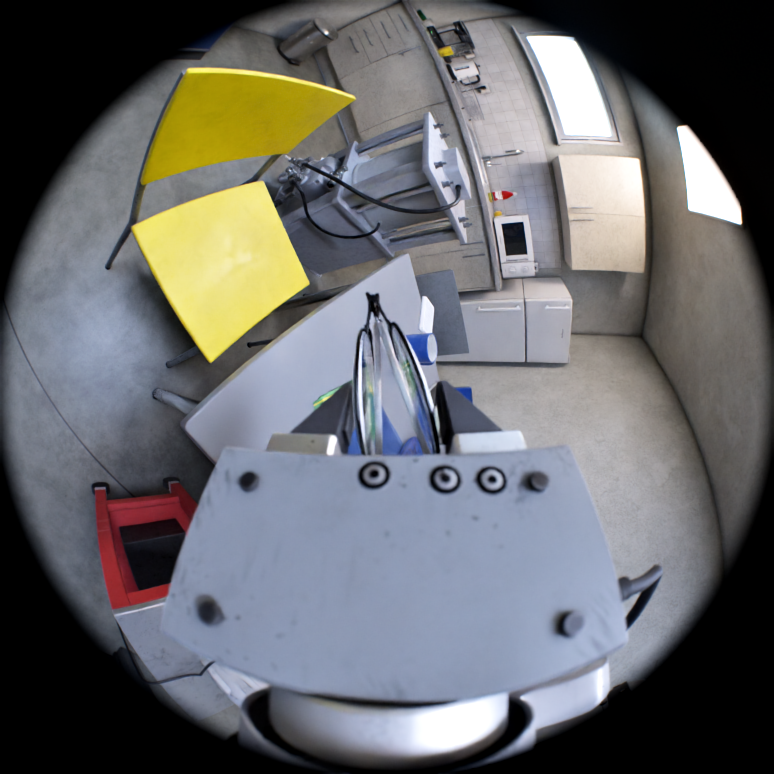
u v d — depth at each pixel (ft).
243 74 0.445
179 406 1.519
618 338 6.112
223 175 2.522
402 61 2.729
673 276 3.411
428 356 2.088
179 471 2.461
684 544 1.682
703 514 1.745
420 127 2.220
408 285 2.449
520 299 5.554
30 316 0.773
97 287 1.475
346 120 4.326
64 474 1.133
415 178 2.185
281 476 0.206
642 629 1.189
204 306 1.566
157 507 1.680
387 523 0.173
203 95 0.438
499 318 6.024
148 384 2.159
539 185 4.880
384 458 0.218
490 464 0.205
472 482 0.194
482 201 4.461
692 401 3.036
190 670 0.598
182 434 2.540
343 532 0.168
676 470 2.651
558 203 4.963
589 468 3.680
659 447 3.185
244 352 3.344
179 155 0.731
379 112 3.856
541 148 4.155
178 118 0.474
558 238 5.562
